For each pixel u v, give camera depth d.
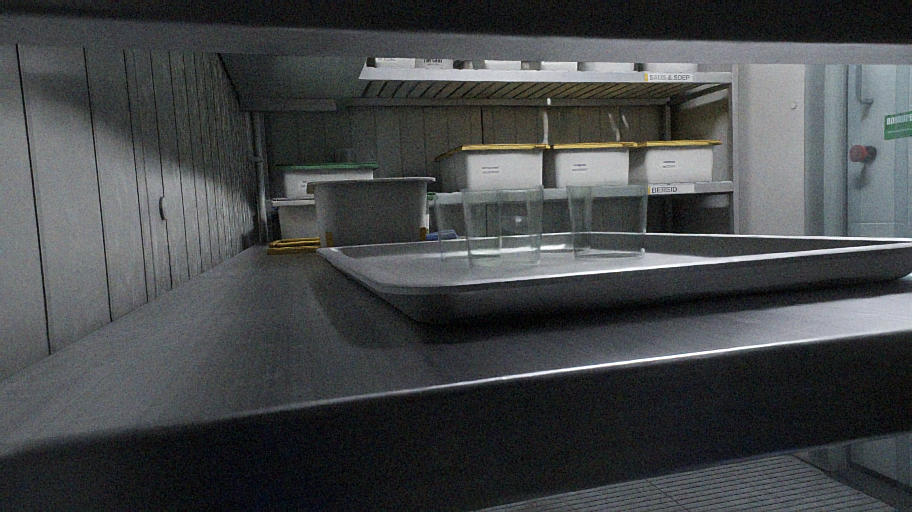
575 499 1.916
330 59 1.259
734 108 2.283
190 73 0.808
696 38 0.150
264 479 0.161
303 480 0.164
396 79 1.934
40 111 0.307
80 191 0.354
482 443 0.178
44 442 0.148
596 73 2.123
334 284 0.472
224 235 1.057
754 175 2.271
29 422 0.162
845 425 0.214
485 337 0.240
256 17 0.122
